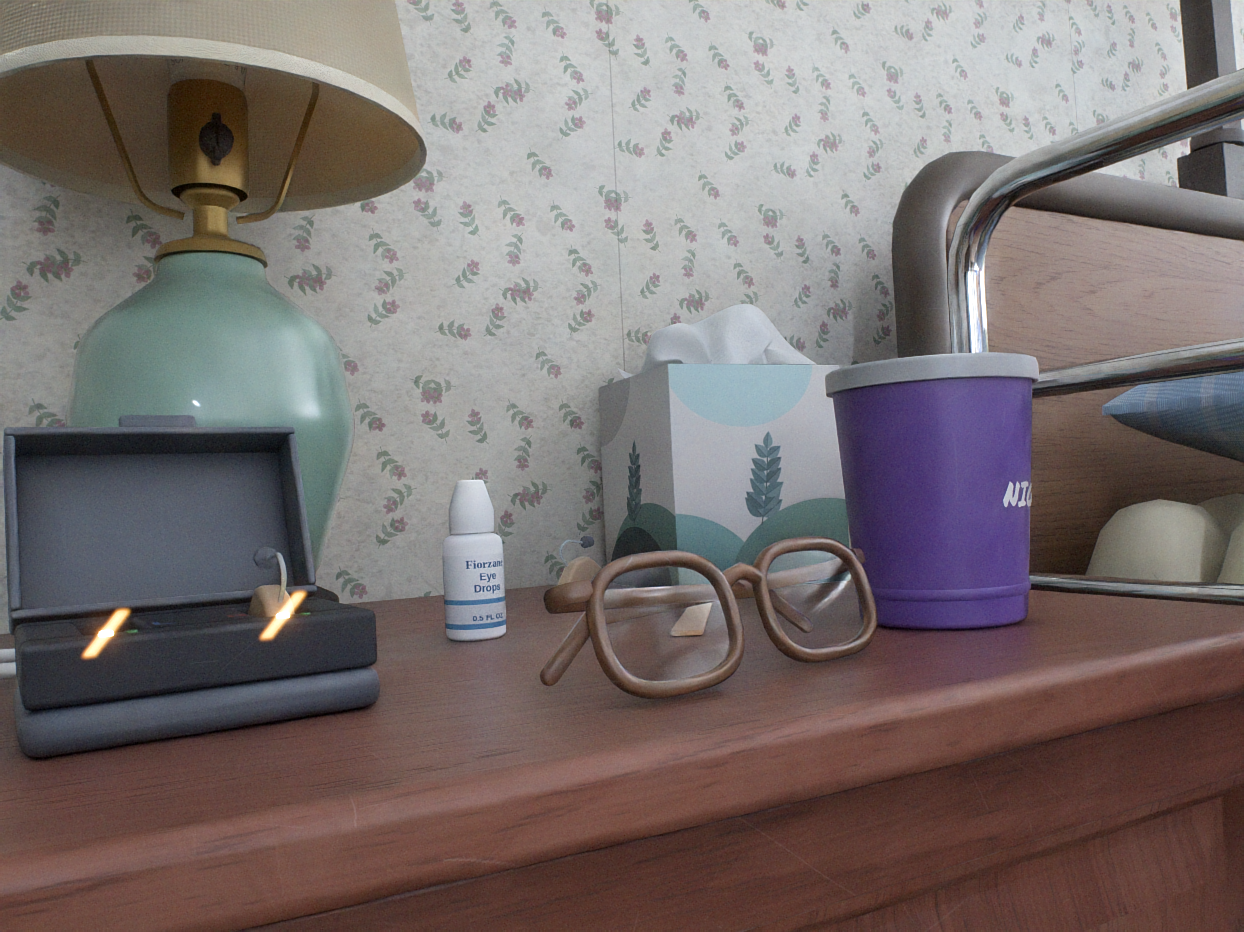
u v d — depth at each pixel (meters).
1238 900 0.349
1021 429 0.370
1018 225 0.723
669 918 0.234
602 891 0.226
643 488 0.570
